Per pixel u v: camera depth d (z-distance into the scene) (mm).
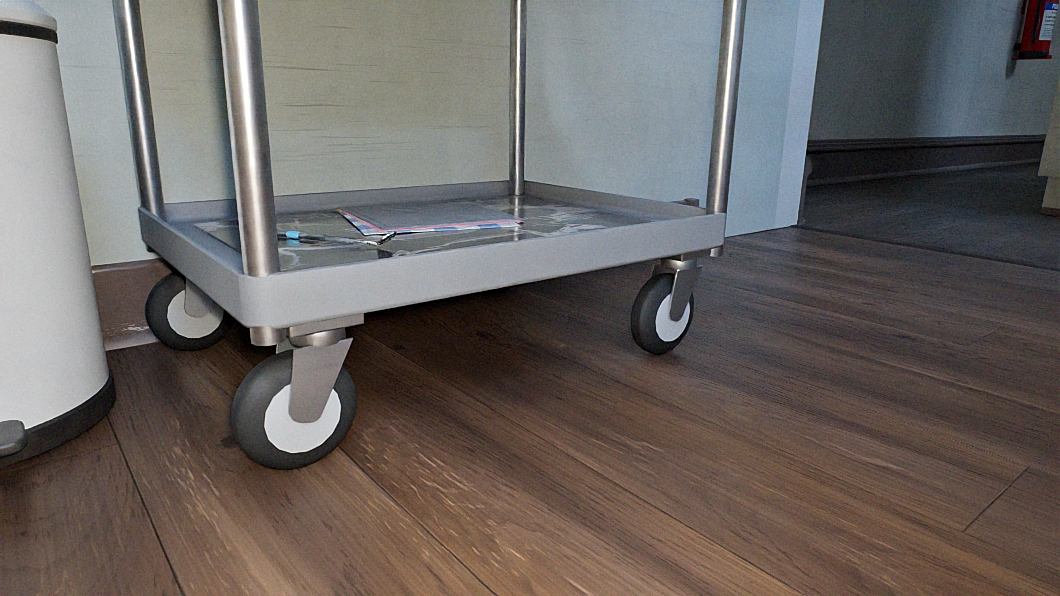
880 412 675
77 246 594
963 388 738
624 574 434
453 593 414
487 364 782
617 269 1251
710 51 1398
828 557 453
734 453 590
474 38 1044
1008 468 571
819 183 2768
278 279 473
